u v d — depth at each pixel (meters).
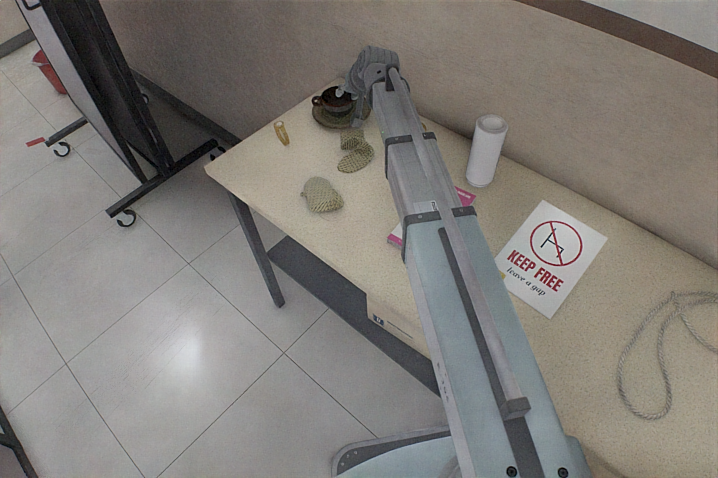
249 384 1.456
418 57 1.025
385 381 1.449
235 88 1.779
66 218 1.951
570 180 0.953
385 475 0.506
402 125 0.685
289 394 1.433
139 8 1.923
